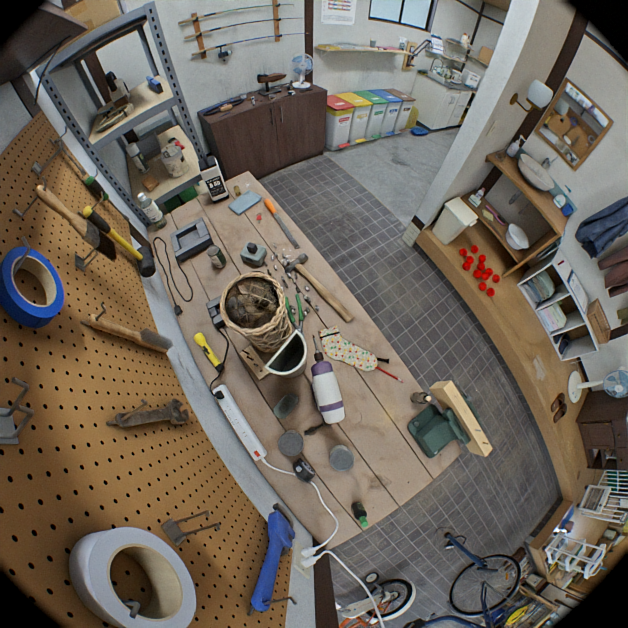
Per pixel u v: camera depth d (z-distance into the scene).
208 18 0.737
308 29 1.145
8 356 0.111
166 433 0.349
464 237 1.653
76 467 0.135
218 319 0.754
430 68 1.910
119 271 0.500
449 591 0.799
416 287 1.791
